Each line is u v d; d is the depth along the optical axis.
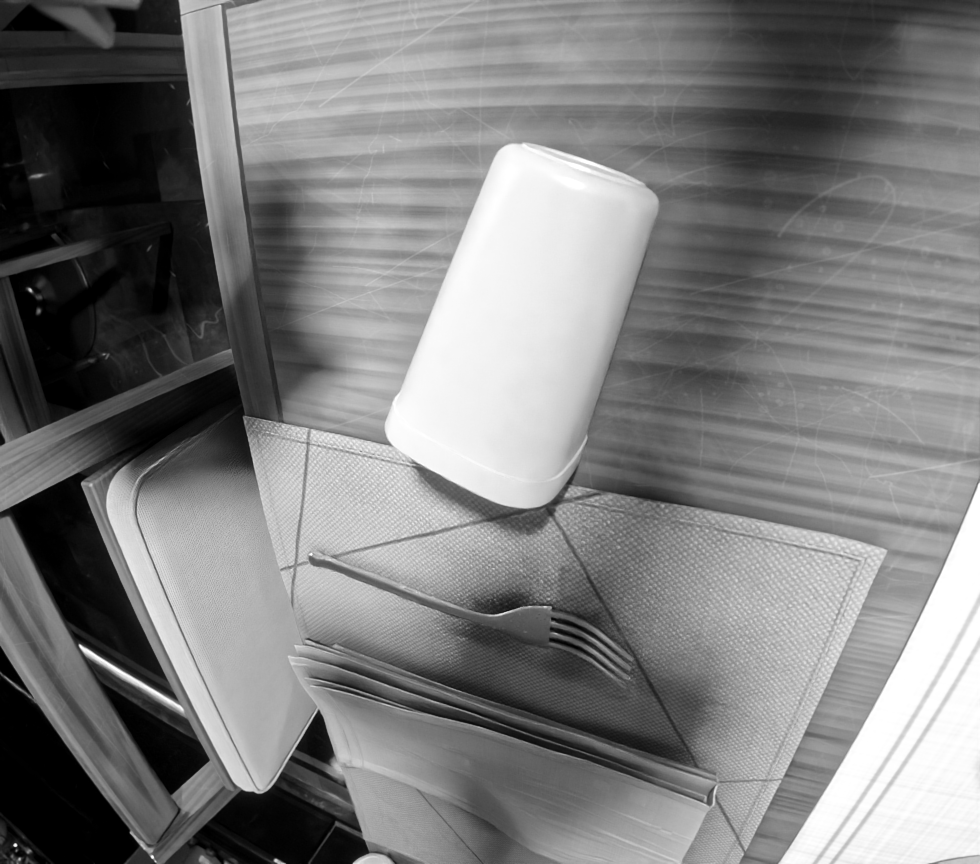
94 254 1.460
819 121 0.158
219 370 0.440
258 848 2.110
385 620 0.340
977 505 0.183
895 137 0.151
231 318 0.289
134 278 1.430
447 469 0.189
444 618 0.318
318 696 0.376
